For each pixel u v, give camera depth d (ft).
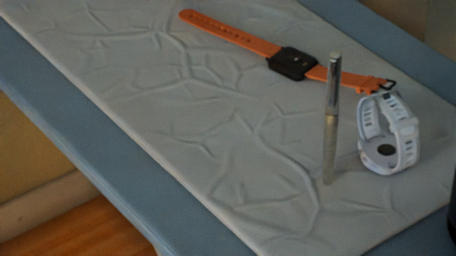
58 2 3.622
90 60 3.355
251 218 2.799
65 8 3.593
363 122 3.001
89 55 3.378
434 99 3.190
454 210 2.652
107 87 3.244
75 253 6.654
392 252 2.718
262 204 2.844
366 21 3.528
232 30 3.451
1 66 3.359
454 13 3.890
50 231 6.806
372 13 3.564
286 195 2.872
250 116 3.135
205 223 2.807
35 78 3.308
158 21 3.526
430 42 3.893
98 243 6.719
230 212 2.818
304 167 2.958
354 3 3.612
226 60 3.352
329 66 2.639
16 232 6.762
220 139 3.056
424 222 2.800
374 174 2.933
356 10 3.579
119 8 3.589
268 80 3.269
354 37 3.457
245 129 3.089
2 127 6.291
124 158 3.012
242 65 3.331
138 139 3.054
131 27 3.501
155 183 2.930
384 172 2.903
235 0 3.618
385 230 2.759
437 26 3.867
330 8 3.590
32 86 3.276
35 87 3.272
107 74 3.298
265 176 2.932
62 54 3.380
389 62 3.349
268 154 3.003
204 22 3.499
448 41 3.962
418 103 3.173
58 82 3.290
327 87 2.685
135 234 6.776
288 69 3.260
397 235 2.765
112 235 6.772
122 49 3.405
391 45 3.420
